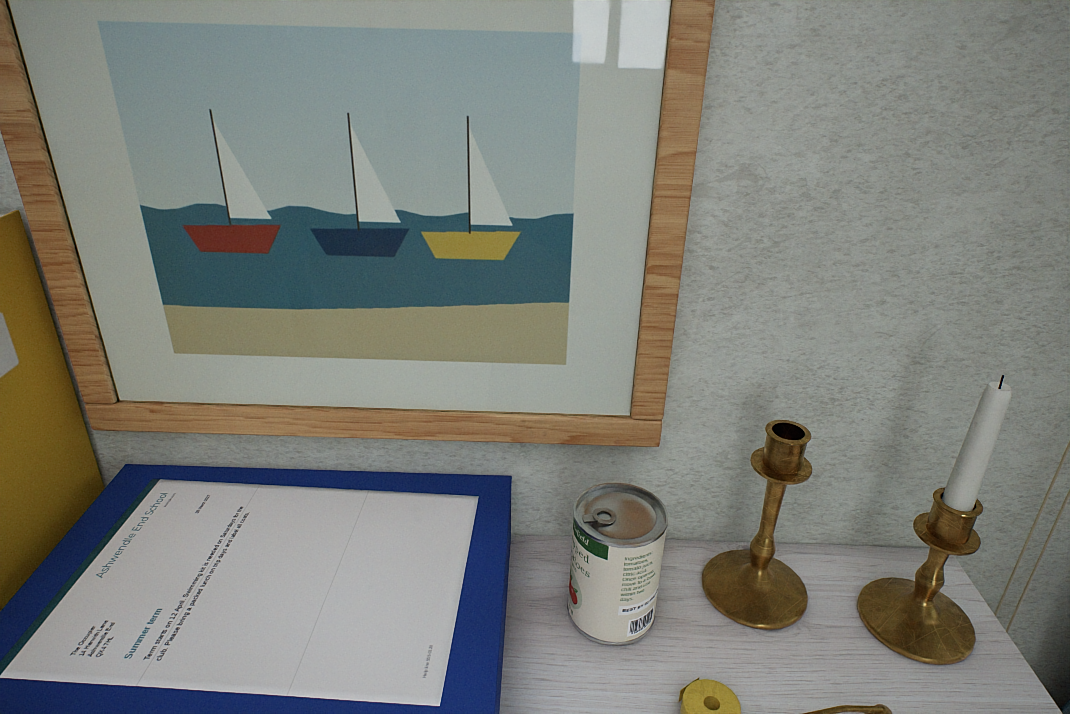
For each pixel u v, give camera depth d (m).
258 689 0.475
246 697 0.471
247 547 0.590
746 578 0.643
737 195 0.560
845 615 0.635
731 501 0.695
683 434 0.661
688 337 0.616
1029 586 0.736
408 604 0.541
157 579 0.558
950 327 0.607
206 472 0.676
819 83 0.521
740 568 0.657
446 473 0.687
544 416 0.633
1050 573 0.728
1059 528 0.701
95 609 0.531
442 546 0.596
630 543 0.551
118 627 0.517
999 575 0.730
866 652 0.601
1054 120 0.529
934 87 0.521
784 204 0.562
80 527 0.607
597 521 0.578
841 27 0.504
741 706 0.554
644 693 0.562
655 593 0.598
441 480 0.673
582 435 0.637
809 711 0.551
